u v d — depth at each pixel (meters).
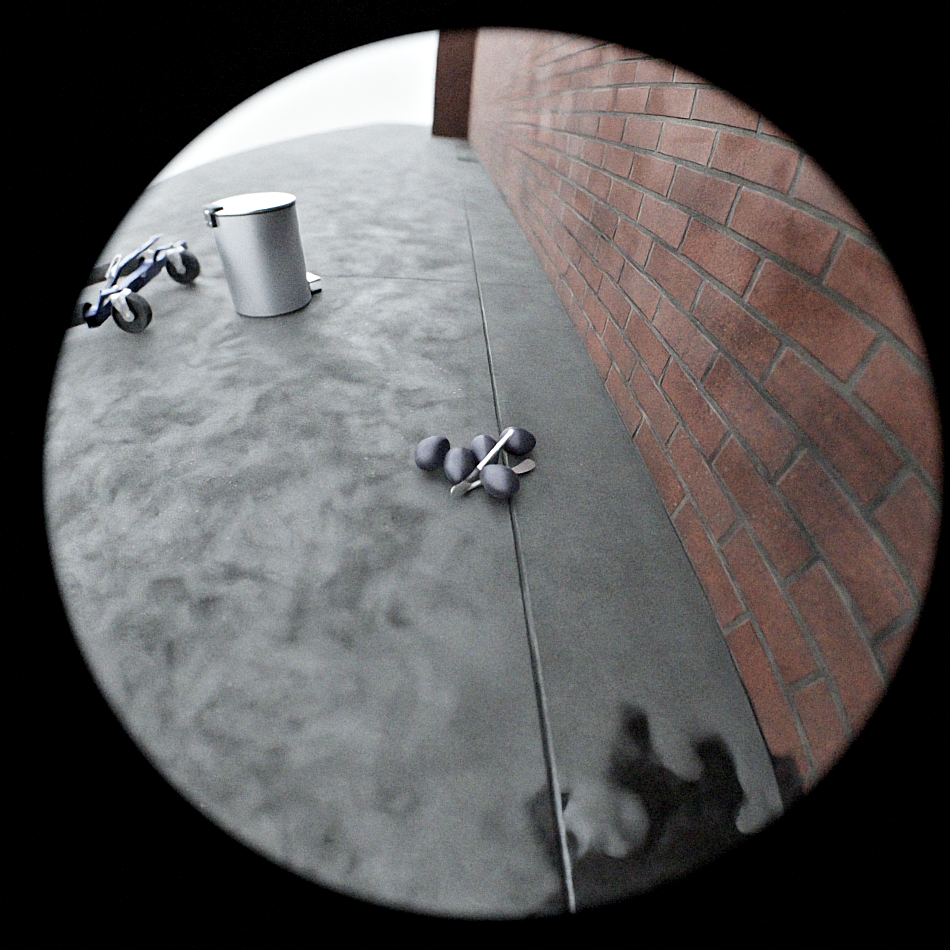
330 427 0.812
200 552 0.577
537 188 1.768
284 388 0.891
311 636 0.513
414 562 0.612
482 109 4.815
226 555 0.580
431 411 0.886
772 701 0.459
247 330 1.070
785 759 0.418
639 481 0.796
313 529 0.634
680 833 0.386
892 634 0.309
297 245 1.079
